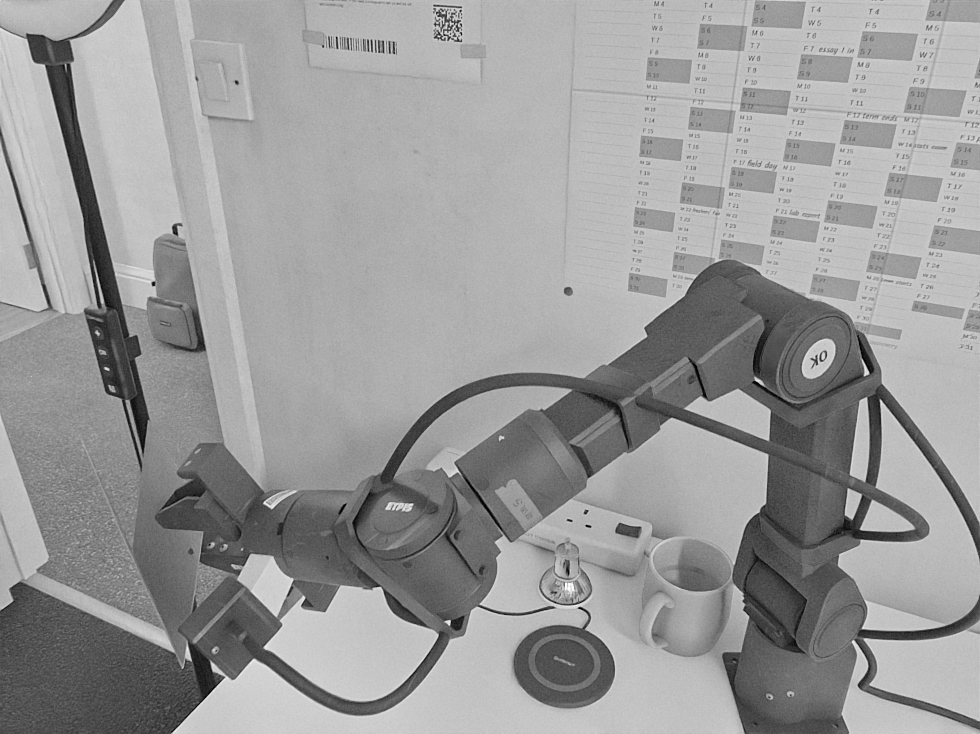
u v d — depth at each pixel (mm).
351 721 722
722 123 728
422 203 908
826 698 704
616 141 778
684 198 773
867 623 821
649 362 484
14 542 1873
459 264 922
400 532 440
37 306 3231
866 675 720
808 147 705
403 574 447
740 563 699
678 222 786
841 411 554
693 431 880
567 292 872
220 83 944
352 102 892
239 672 485
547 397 948
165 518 565
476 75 811
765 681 700
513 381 427
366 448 1124
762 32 682
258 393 1176
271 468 1238
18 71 2812
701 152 747
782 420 586
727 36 695
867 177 694
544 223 851
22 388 2719
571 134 795
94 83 2881
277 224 1018
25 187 3002
